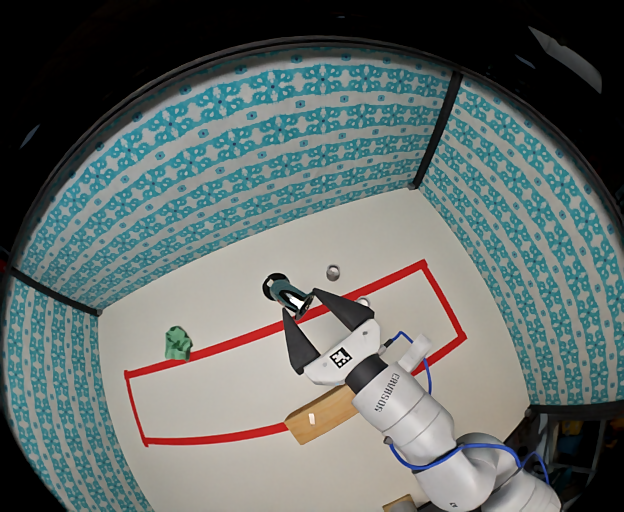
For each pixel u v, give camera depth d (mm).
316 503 342
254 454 432
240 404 508
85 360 424
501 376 479
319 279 679
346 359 220
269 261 713
